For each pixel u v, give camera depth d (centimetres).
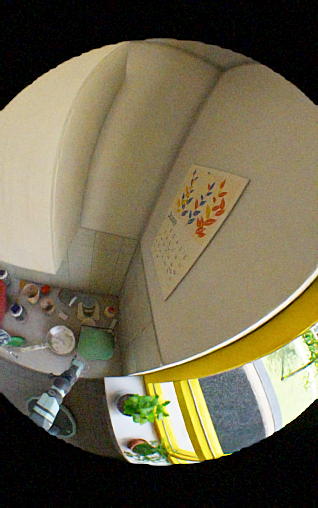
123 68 15.0
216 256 22.7
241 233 18.7
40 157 16.4
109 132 37.7
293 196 11.4
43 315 61.7
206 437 14.2
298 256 10.6
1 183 14.9
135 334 50.1
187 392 29.6
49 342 49.7
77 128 19.8
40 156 16.2
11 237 23.6
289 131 9.8
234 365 20.6
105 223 62.3
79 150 27.5
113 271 83.1
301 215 10.5
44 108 9.8
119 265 80.9
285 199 12.5
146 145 44.2
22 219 22.4
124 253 76.0
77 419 48.6
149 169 51.0
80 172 36.2
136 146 43.7
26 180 17.8
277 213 13.6
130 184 53.4
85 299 71.5
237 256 18.7
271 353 16.7
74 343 55.1
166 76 24.7
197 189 30.8
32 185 19.0
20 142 12.1
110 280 88.0
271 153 13.8
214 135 27.5
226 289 19.3
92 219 59.2
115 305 94.0
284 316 15.8
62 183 25.8
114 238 68.0
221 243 22.1
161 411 27.9
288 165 11.5
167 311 33.5
